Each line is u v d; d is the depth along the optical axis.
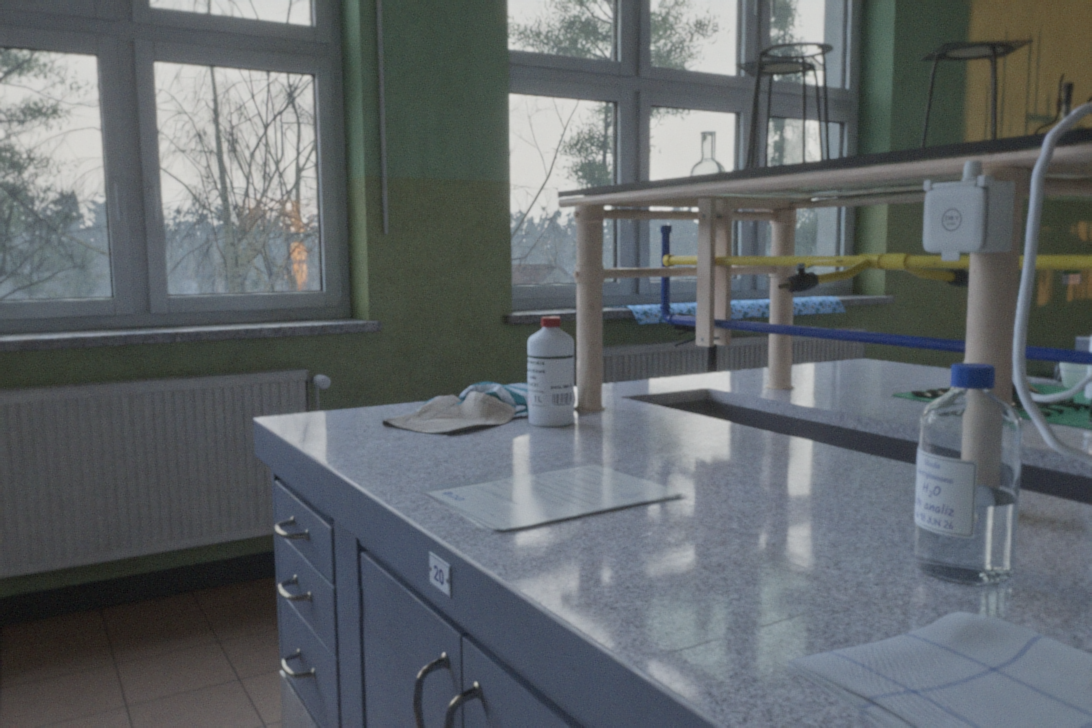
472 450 1.578
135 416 3.046
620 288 4.389
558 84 4.101
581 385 1.956
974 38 5.224
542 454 1.542
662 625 0.834
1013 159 1.096
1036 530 1.103
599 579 0.952
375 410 1.990
